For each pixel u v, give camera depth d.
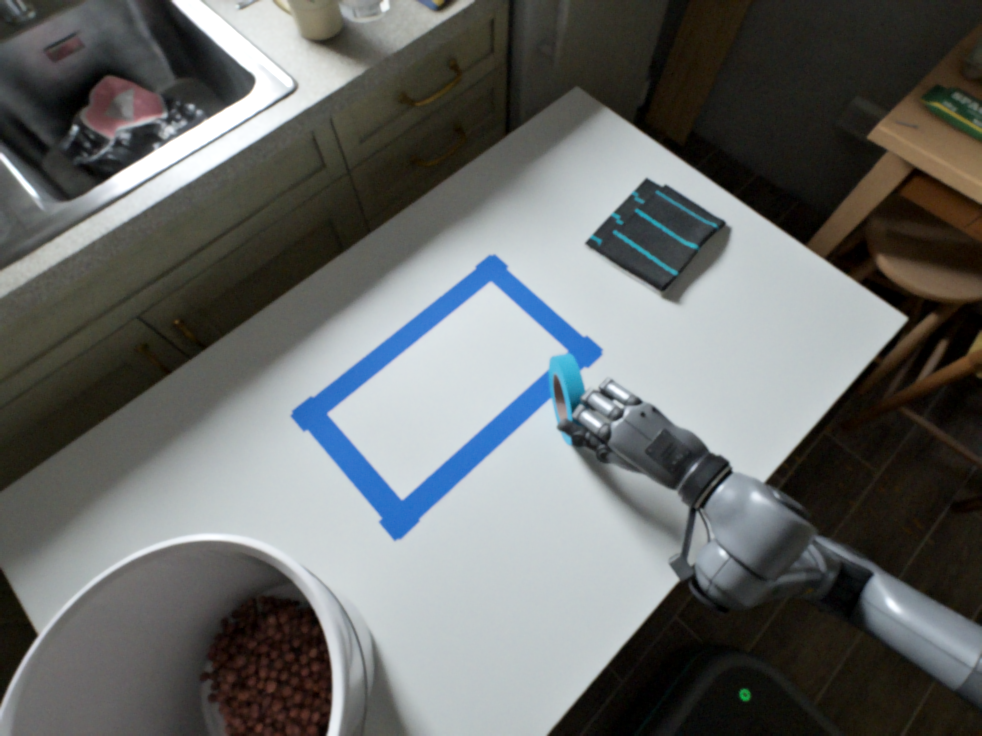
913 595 0.685
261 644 0.592
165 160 0.781
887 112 1.519
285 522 0.751
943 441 1.341
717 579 0.528
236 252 0.957
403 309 0.885
